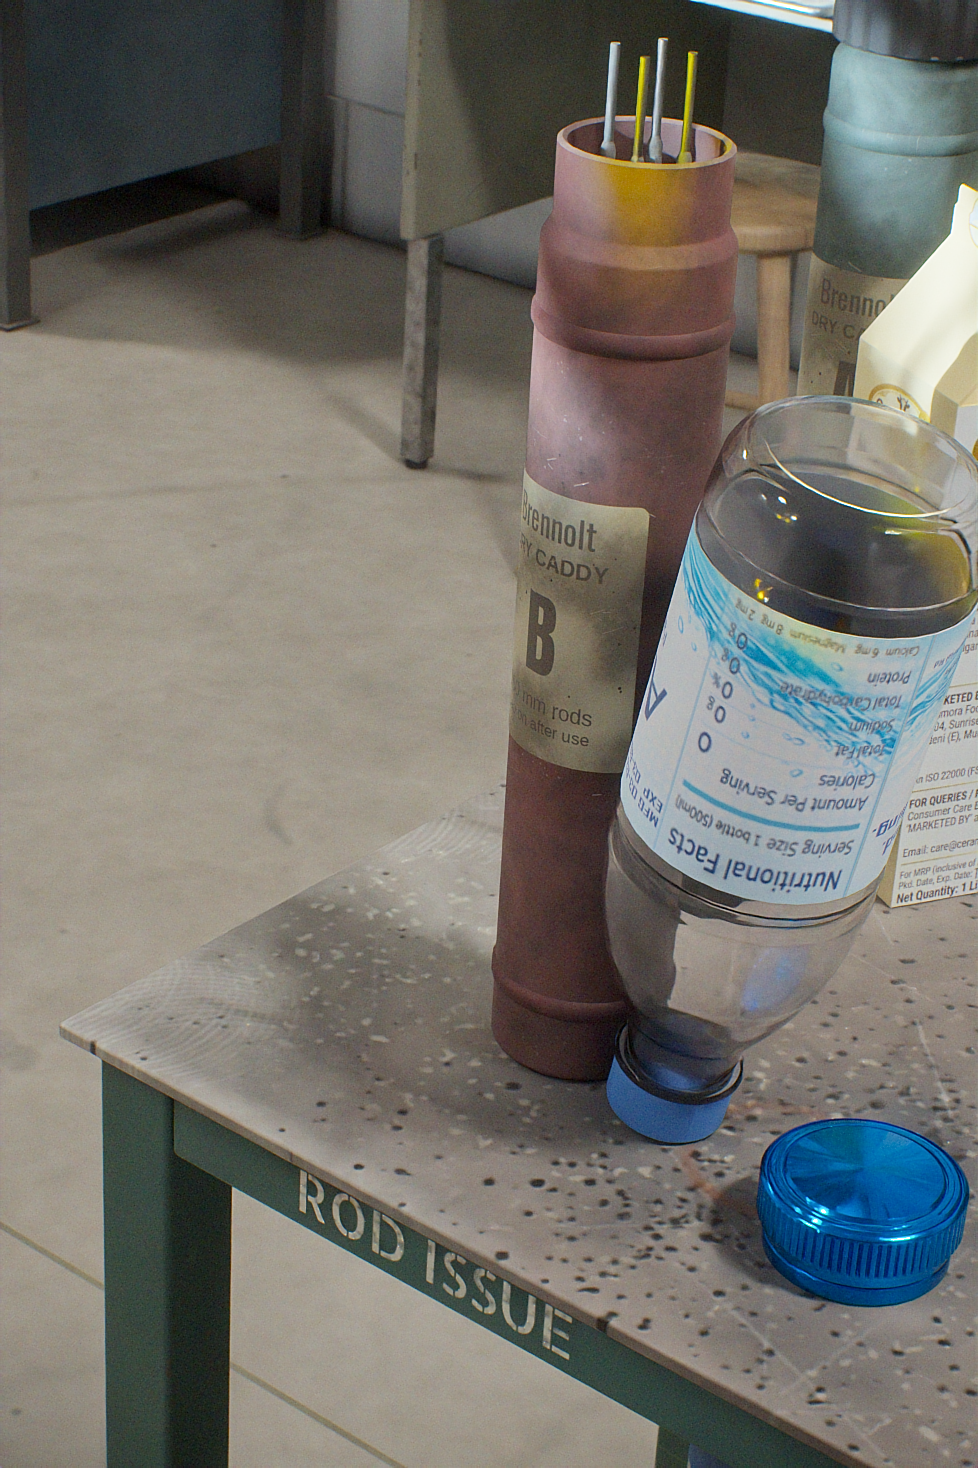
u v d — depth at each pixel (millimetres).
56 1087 2378
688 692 859
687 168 860
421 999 1048
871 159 1102
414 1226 935
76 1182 2265
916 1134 940
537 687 944
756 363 4008
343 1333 2119
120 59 4034
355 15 4276
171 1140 1023
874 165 1103
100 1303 2135
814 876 877
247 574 3297
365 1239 971
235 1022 1029
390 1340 2115
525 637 944
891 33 1078
